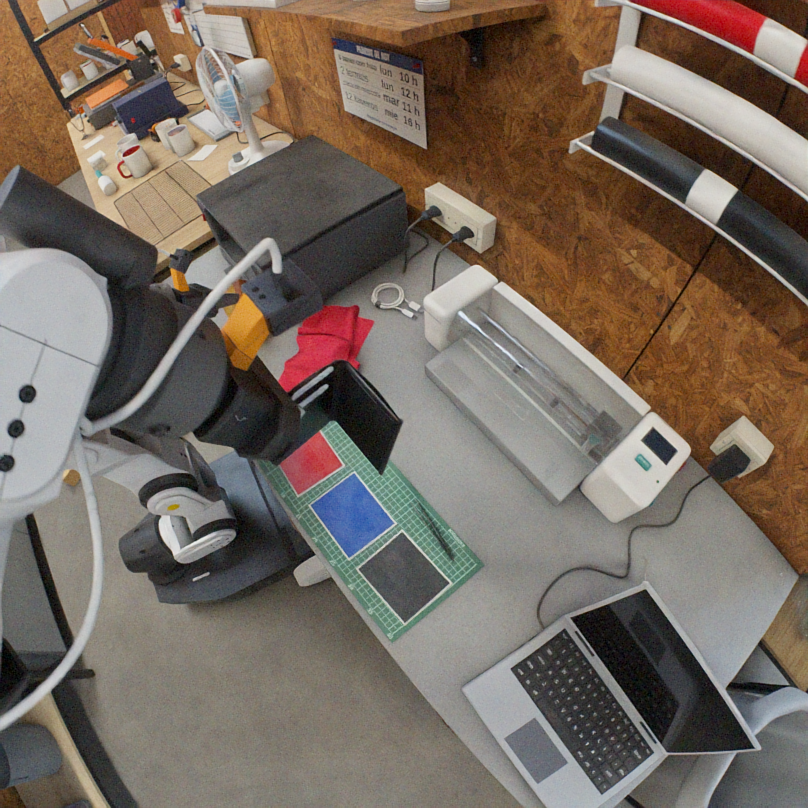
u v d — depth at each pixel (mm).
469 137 679
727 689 996
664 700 429
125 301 203
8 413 133
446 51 572
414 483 720
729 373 519
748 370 486
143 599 1374
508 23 451
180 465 885
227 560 1261
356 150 1015
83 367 160
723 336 497
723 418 572
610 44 368
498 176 690
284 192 859
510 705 524
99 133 1614
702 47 283
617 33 350
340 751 1092
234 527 1220
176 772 1063
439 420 770
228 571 1243
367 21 363
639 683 466
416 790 1010
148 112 1382
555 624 572
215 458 1621
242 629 1306
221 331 292
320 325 894
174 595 1217
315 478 737
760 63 206
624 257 576
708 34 227
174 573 1232
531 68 481
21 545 1344
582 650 547
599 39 374
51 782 860
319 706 1168
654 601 417
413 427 769
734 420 552
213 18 1043
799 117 245
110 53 1774
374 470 736
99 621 1339
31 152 2721
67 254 145
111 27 4137
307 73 932
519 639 582
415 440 757
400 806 987
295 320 288
